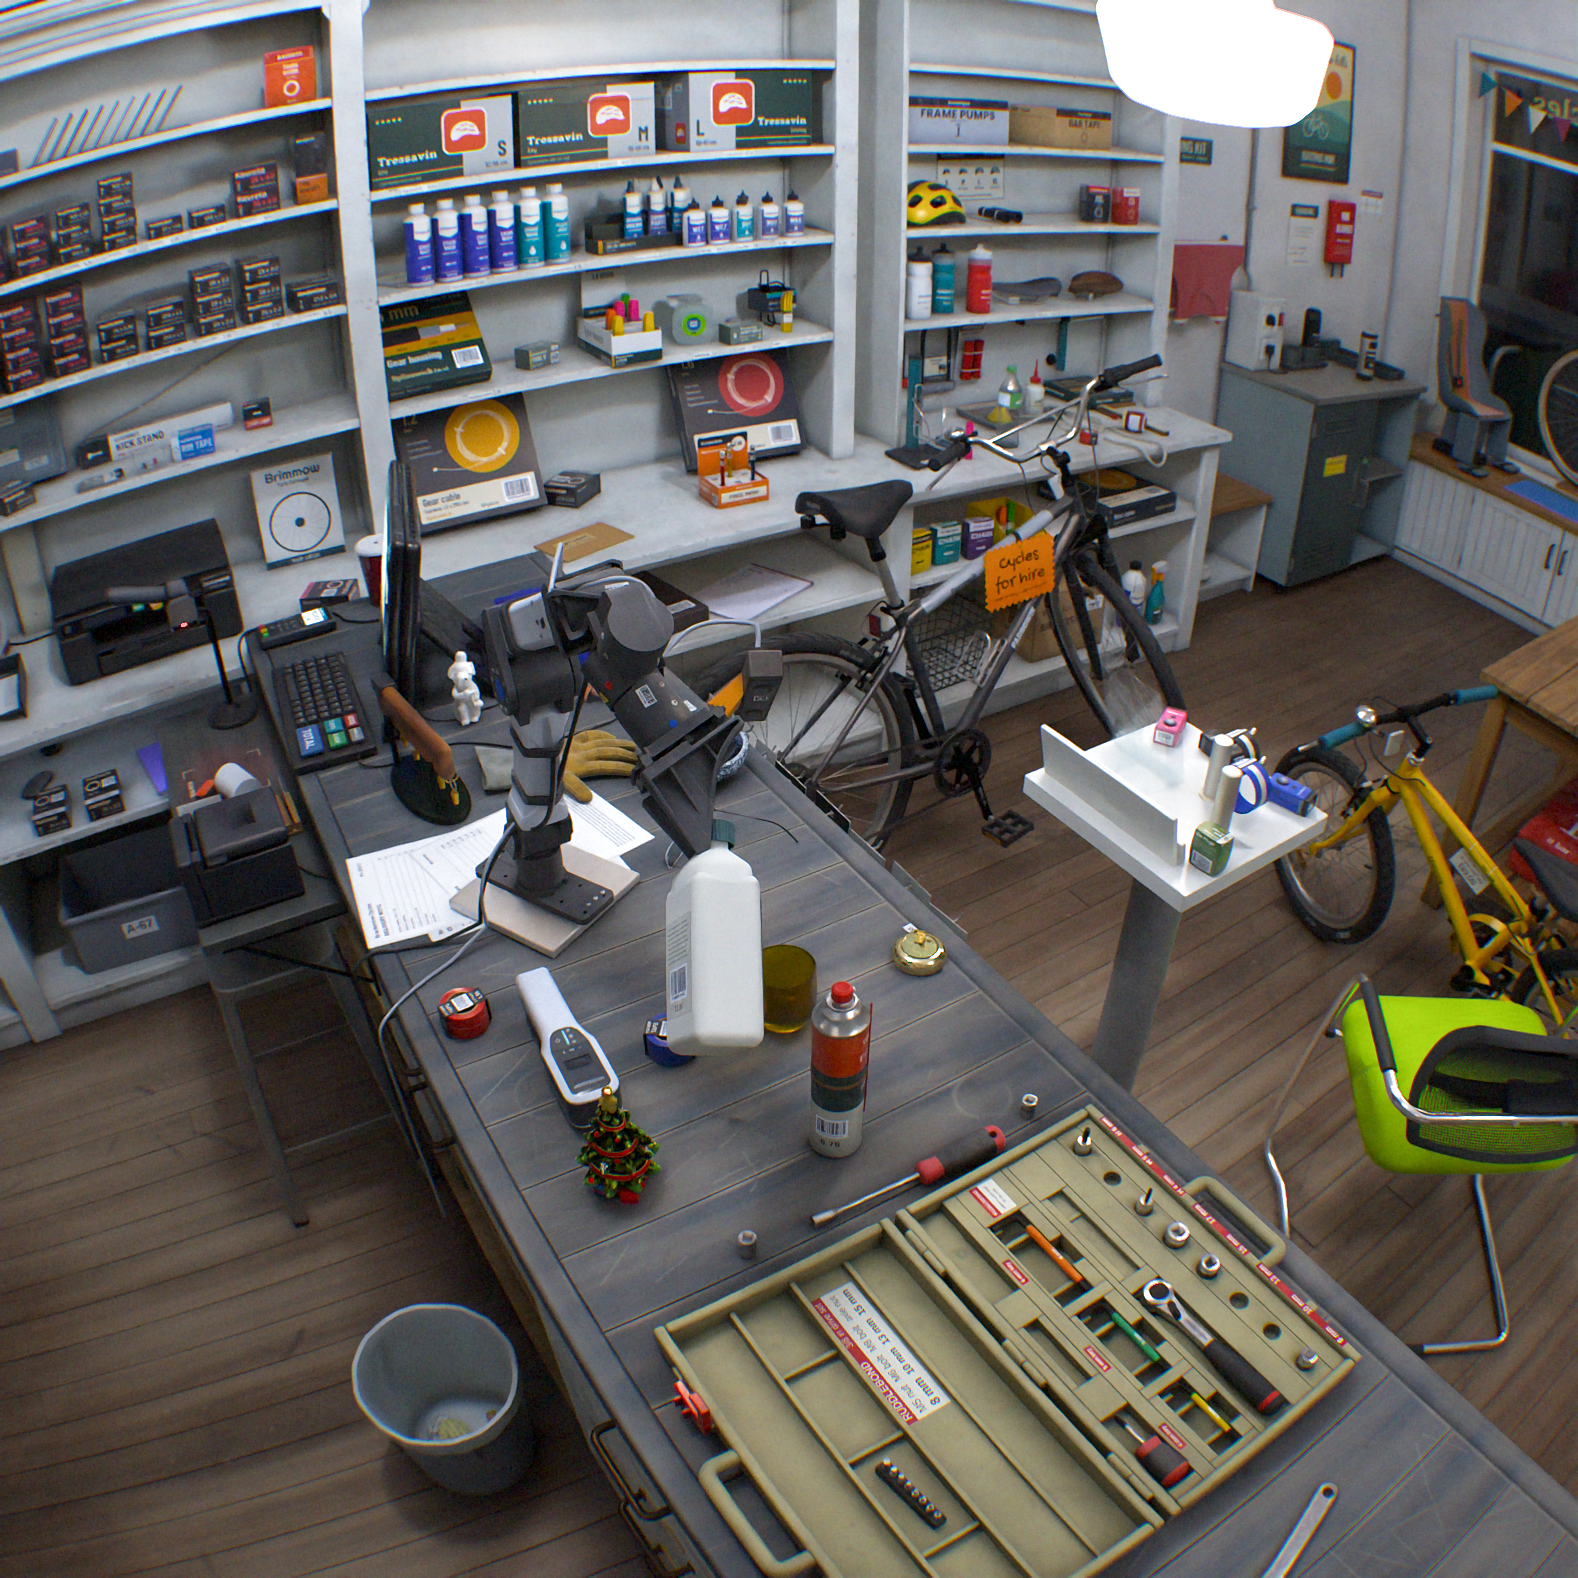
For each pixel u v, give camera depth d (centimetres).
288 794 197.3
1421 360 469.7
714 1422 93.8
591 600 108.0
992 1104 130.2
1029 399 361.2
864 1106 123.7
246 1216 208.6
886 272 310.5
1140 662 398.1
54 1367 169.5
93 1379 169.5
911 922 157.3
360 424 250.6
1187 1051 249.9
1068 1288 106.5
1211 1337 98.4
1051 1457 91.7
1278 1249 106.4
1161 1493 84.5
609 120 245.3
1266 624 424.9
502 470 286.4
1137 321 375.2
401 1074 231.9
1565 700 239.0
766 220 279.0
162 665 231.4
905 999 144.8
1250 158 386.9
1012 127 320.2
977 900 295.4
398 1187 218.7
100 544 251.8
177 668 230.1
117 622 234.5
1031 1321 102.7
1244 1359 96.6
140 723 265.2
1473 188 415.9
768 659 104.8
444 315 264.7
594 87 238.6
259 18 206.6
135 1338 179.5
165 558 235.4
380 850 169.0
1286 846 135.4
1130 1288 105.0
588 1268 111.5
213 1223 206.0
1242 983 267.3
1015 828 293.0
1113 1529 84.4
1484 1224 198.4
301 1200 213.6
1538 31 338.5
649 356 278.9
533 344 279.1
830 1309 107.0
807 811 177.6
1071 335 383.3
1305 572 440.9
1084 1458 89.5
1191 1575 79.8
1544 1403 160.8
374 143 220.0
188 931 259.3
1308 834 137.6
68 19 161.9
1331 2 367.0
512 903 157.3
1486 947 229.0
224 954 188.6
